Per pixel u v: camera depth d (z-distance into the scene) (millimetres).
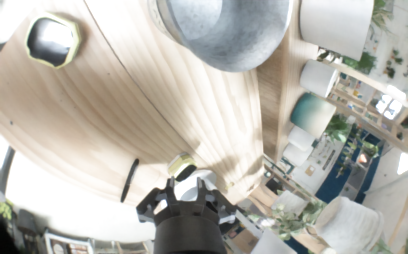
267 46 145
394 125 1456
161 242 86
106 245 1142
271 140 618
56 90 90
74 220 688
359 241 129
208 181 370
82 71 109
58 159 110
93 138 147
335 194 5720
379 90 1437
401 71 3648
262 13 150
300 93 435
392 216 2000
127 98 164
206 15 178
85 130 135
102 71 127
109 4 96
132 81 159
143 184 250
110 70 133
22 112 55
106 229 1059
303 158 613
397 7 2243
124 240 1396
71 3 64
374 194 4184
